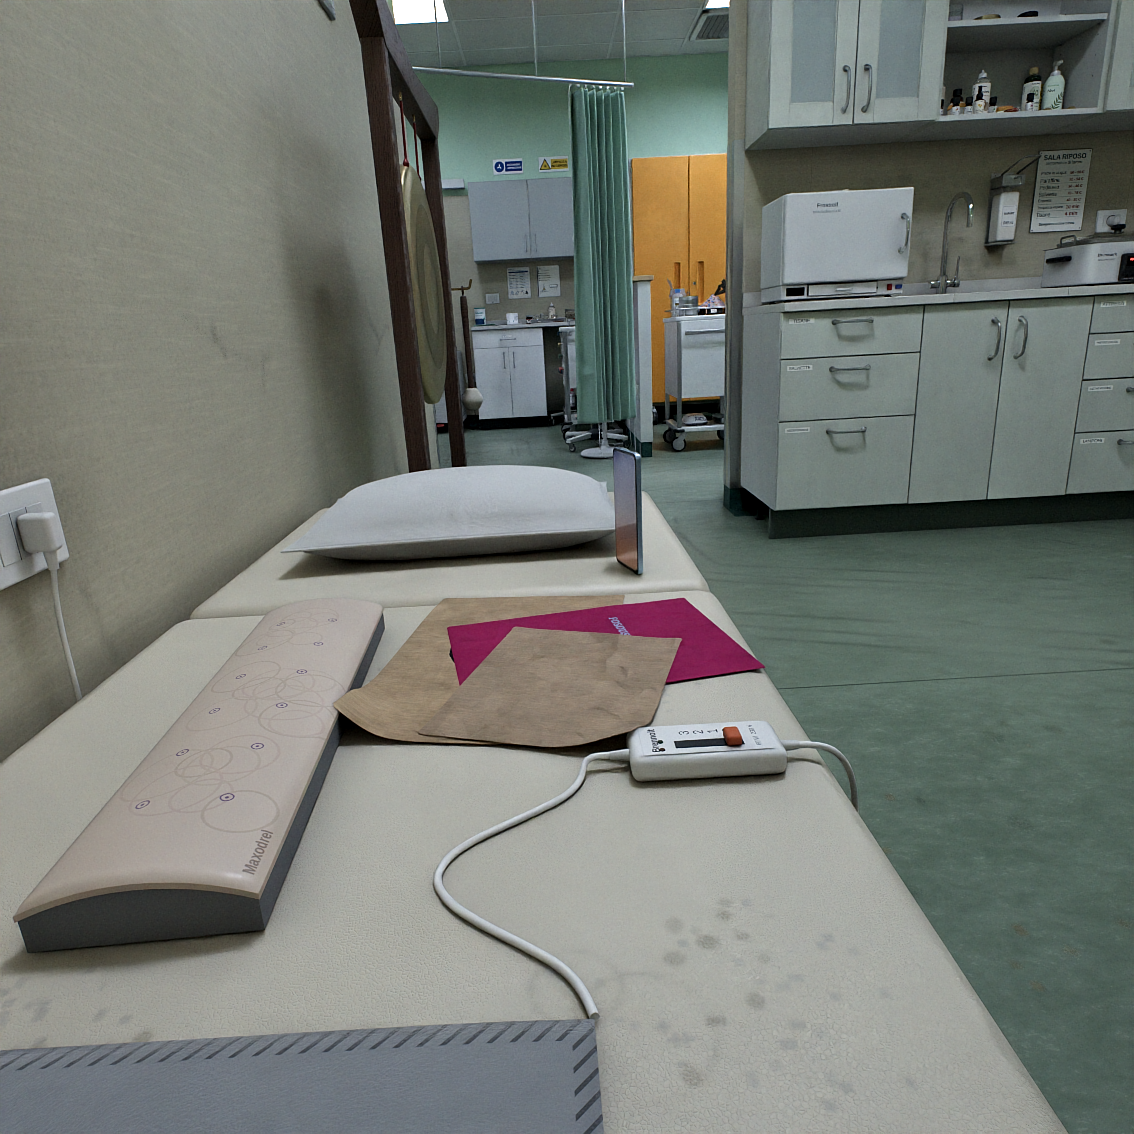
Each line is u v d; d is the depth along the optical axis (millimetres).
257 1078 327
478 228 6460
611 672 711
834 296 2733
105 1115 315
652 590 968
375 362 2252
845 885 435
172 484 1005
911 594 2289
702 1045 343
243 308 1278
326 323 1764
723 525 3189
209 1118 312
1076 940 1012
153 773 514
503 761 581
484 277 6866
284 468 1431
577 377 4572
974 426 2771
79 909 410
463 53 6091
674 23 5724
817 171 3017
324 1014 370
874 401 2736
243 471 1239
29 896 413
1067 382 2733
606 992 373
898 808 1302
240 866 424
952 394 2735
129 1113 315
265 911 426
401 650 792
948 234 3002
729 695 665
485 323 6896
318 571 1096
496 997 374
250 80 1371
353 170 2114
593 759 558
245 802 476
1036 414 2764
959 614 2119
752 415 3094
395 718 647
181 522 1023
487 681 706
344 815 525
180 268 1062
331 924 427
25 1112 318
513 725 626
